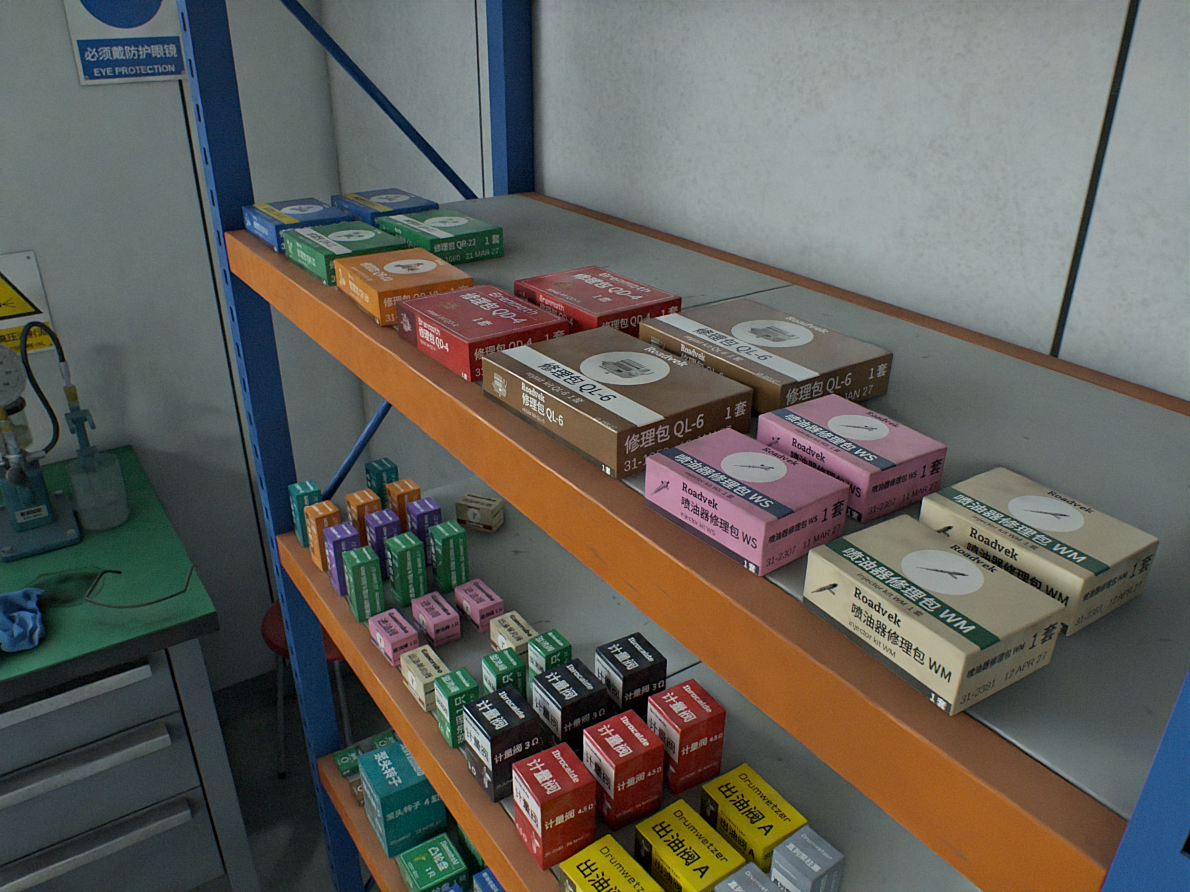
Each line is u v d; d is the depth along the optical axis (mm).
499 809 876
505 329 697
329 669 2510
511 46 1242
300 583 1262
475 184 1501
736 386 598
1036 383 688
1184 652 405
